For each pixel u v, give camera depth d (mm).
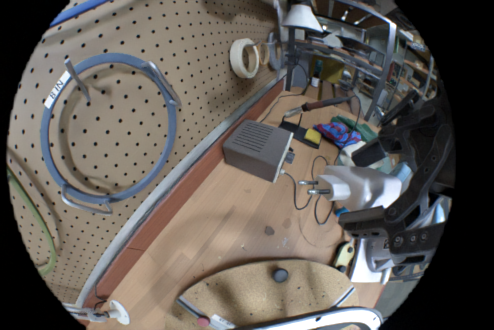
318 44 411
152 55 135
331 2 1044
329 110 533
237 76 328
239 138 329
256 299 138
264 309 121
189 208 314
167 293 170
